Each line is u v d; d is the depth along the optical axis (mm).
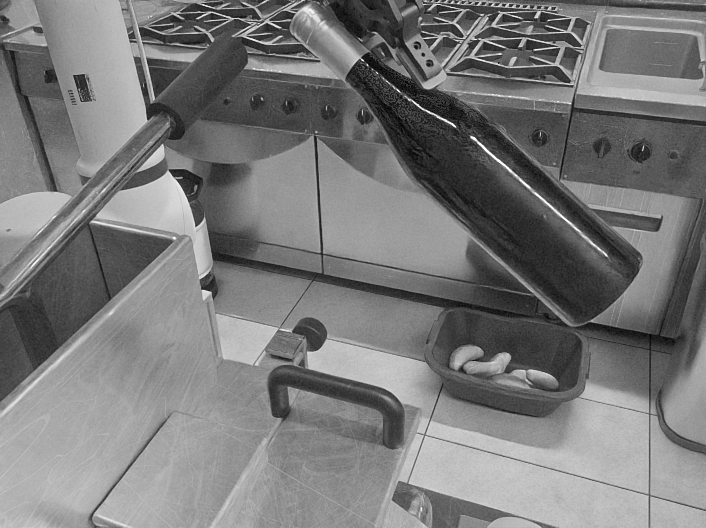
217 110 2280
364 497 389
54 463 323
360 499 388
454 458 1926
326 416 441
